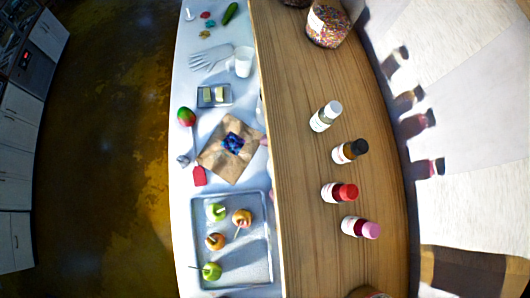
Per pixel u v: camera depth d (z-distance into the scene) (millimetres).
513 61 83
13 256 885
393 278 257
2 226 868
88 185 1544
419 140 271
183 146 780
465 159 176
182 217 704
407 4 234
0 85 992
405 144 307
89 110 1756
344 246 277
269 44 377
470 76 155
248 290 634
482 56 128
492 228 116
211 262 635
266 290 635
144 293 1307
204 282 633
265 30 388
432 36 205
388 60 324
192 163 763
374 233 211
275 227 707
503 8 72
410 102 284
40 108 1591
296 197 298
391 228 285
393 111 334
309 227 285
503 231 98
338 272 264
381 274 261
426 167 255
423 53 233
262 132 808
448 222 197
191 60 888
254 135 800
